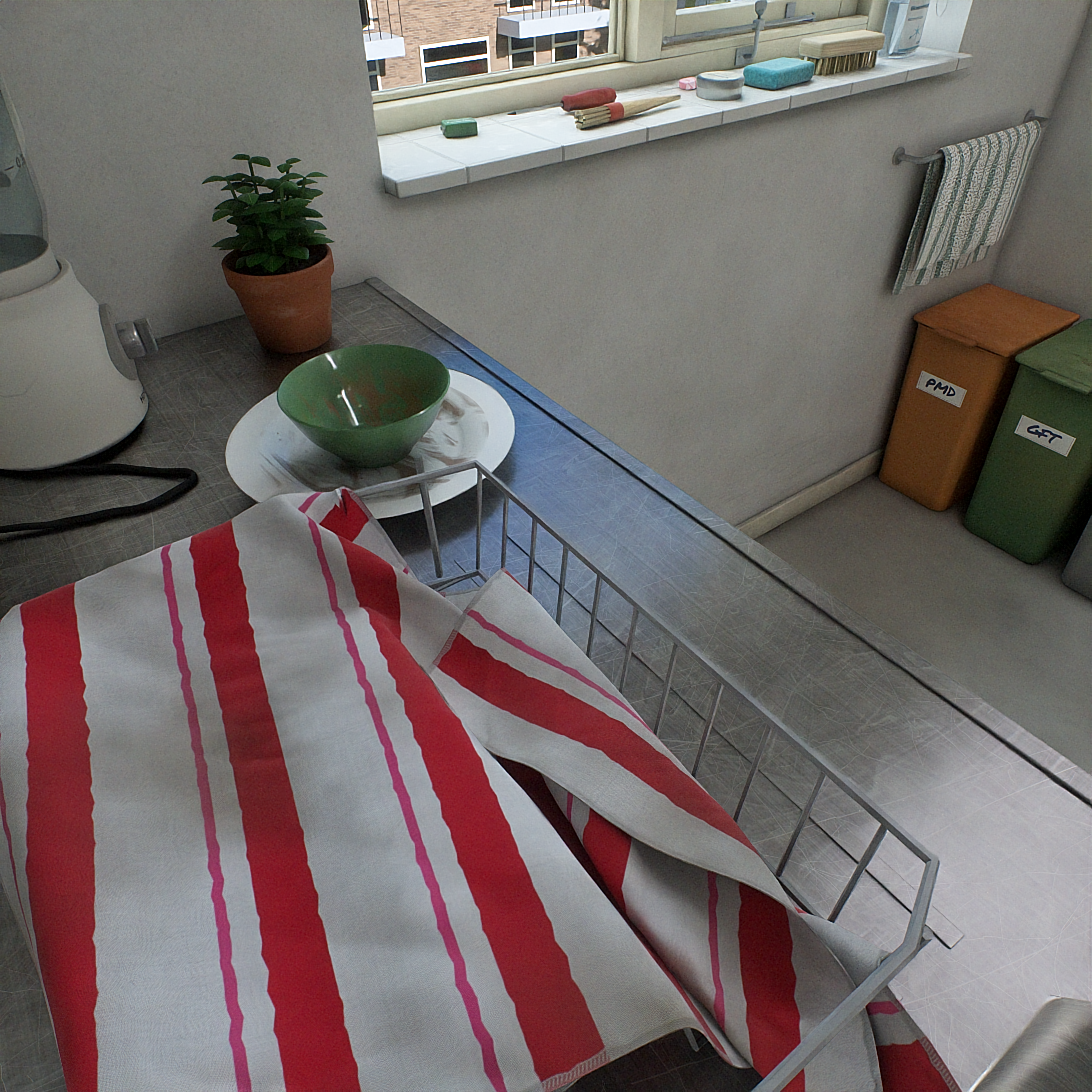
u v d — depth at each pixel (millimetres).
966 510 2090
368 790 373
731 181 1333
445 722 401
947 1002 382
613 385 1429
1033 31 1599
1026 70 1656
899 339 1939
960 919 411
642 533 648
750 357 1624
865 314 1791
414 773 379
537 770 410
